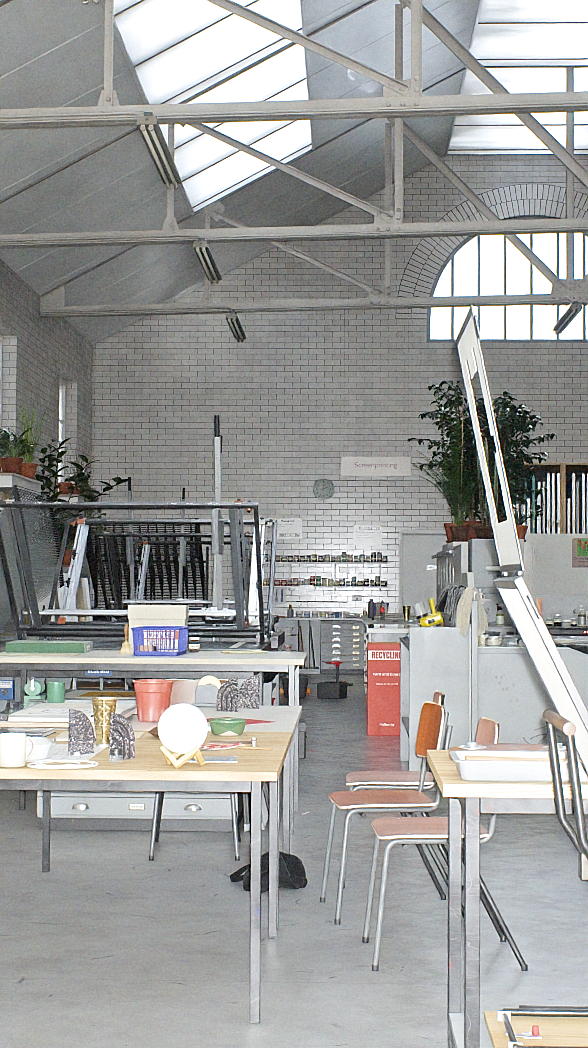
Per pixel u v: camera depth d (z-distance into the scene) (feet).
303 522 73.432
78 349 70.250
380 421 73.505
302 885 21.190
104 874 22.033
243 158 57.922
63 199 51.847
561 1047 10.711
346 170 67.164
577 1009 11.659
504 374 73.393
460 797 10.876
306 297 73.879
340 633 71.029
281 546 73.420
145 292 69.623
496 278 73.914
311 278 73.909
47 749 16.357
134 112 35.744
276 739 17.566
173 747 14.792
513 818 27.526
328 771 34.249
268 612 37.745
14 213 50.695
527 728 31.054
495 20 56.332
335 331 73.762
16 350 57.155
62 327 66.300
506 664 31.122
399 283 73.751
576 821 7.975
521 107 35.496
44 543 51.501
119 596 54.846
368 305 60.875
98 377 74.069
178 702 24.633
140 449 73.852
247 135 55.513
